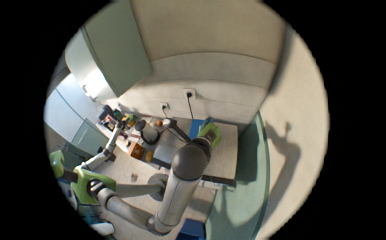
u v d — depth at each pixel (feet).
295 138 0.397
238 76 1.077
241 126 1.999
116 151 5.636
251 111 1.503
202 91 1.588
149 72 1.399
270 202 0.372
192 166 0.398
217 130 0.871
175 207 0.385
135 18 0.524
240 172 1.655
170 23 0.661
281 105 0.688
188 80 1.476
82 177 0.485
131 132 2.810
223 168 1.098
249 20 0.330
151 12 0.474
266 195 0.508
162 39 0.910
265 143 1.005
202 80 1.388
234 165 1.083
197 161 0.414
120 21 0.374
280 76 0.619
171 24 0.675
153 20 0.608
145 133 2.002
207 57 1.016
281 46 0.345
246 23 0.388
